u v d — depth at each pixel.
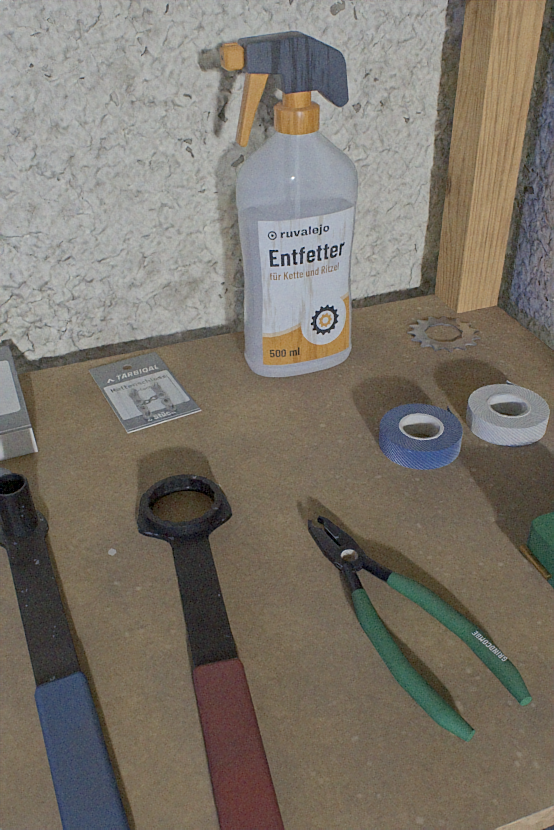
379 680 0.420
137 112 0.629
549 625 0.447
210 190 0.683
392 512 0.526
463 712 0.403
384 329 0.729
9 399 0.608
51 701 0.403
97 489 0.552
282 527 0.517
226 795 0.359
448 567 0.485
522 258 0.751
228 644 0.433
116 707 0.410
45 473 0.568
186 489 0.547
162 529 0.505
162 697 0.414
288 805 0.365
